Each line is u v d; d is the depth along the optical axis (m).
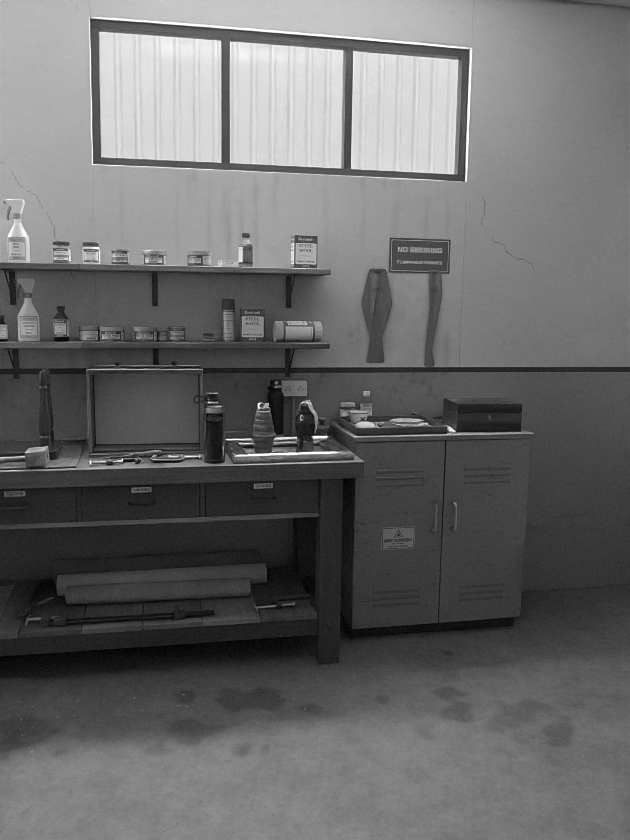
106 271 3.282
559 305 3.790
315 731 2.664
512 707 2.839
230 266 3.281
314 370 3.595
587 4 3.584
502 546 3.440
